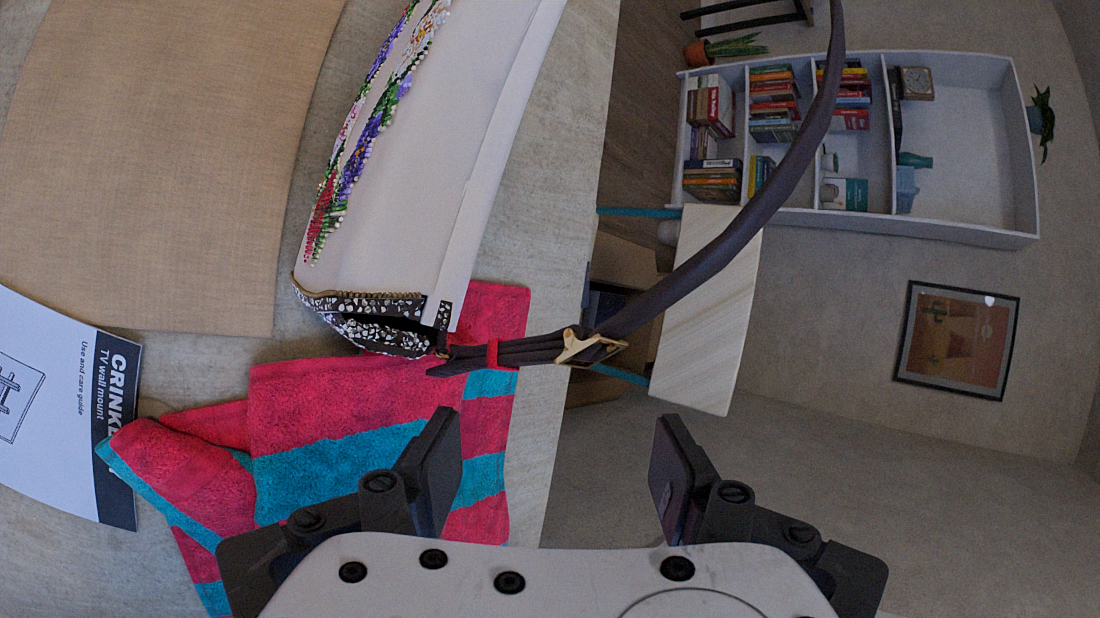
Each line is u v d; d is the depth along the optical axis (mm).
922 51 933
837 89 69
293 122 186
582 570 55
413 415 255
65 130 85
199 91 142
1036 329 733
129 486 124
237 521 165
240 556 56
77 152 94
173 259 149
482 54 137
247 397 189
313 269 151
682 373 665
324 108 201
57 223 91
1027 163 655
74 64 77
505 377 328
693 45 1855
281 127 182
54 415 88
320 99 198
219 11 136
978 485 602
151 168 132
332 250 132
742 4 1592
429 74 126
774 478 854
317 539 69
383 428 241
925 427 1112
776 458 984
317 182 207
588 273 849
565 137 346
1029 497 412
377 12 209
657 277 1422
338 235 131
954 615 224
